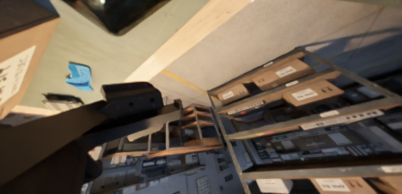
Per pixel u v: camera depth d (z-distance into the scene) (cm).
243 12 80.8
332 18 94.5
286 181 90.7
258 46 110.0
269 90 114.7
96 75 22.6
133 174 194.8
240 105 129.3
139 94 6.7
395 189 61.7
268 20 88.5
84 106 5.3
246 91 140.0
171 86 149.4
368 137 187.4
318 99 96.3
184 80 141.7
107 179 168.1
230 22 85.8
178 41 18.8
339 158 99.1
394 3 51.0
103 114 5.8
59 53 17.5
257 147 705.2
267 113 181.0
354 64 164.0
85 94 27.5
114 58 19.7
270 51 118.1
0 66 10.6
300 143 254.4
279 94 116.3
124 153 143.9
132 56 19.8
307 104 105.4
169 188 223.2
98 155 134.3
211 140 167.8
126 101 6.2
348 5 86.7
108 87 6.5
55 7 12.7
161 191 210.0
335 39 115.8
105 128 6.4
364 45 130.2
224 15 16.2
